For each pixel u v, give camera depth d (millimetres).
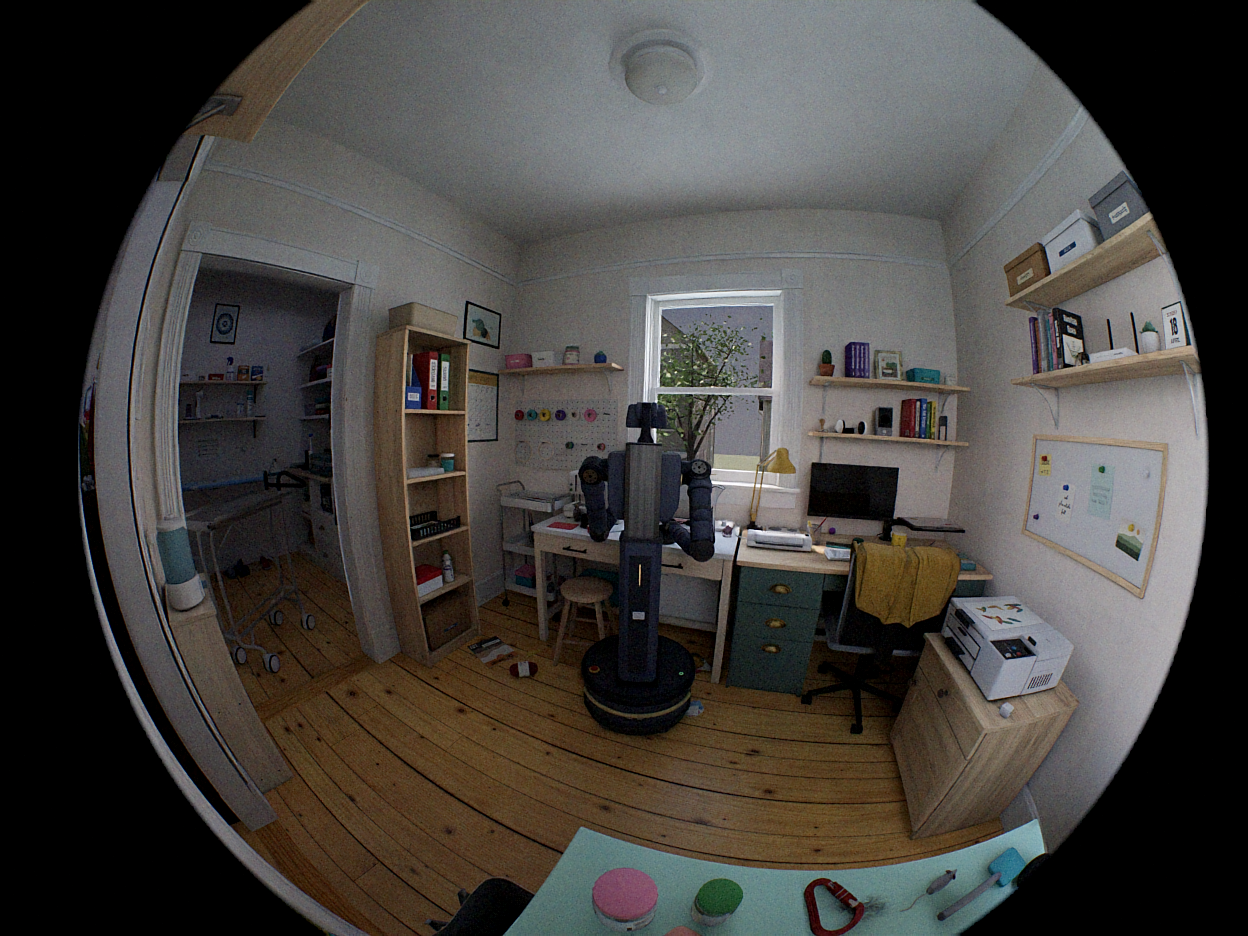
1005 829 367
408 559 1559
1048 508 850
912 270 1686
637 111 1188
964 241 1338
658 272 2210
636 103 1135
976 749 546
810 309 1932
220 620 937
